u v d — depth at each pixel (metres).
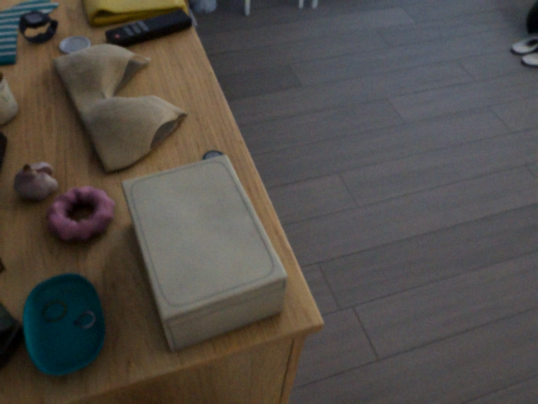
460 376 1.451
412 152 2.067
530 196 1.930
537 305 1.616
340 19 2.746
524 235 1.803
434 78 2.417
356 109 2.238
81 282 0.576
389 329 1.540
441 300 1.614
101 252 0.622
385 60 2.502
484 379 1.448
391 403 1.393
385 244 1.753
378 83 2.373
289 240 1.748
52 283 0.571
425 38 2.652
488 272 1.692
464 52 2.577
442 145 2.103
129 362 0.532
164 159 0.733
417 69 2.461
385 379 1.437
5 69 0.861
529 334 1.547
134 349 0.542
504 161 2.053
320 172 1.971
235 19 2.704
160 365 0.531
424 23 2.753
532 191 1.948
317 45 2.567
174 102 0.820
